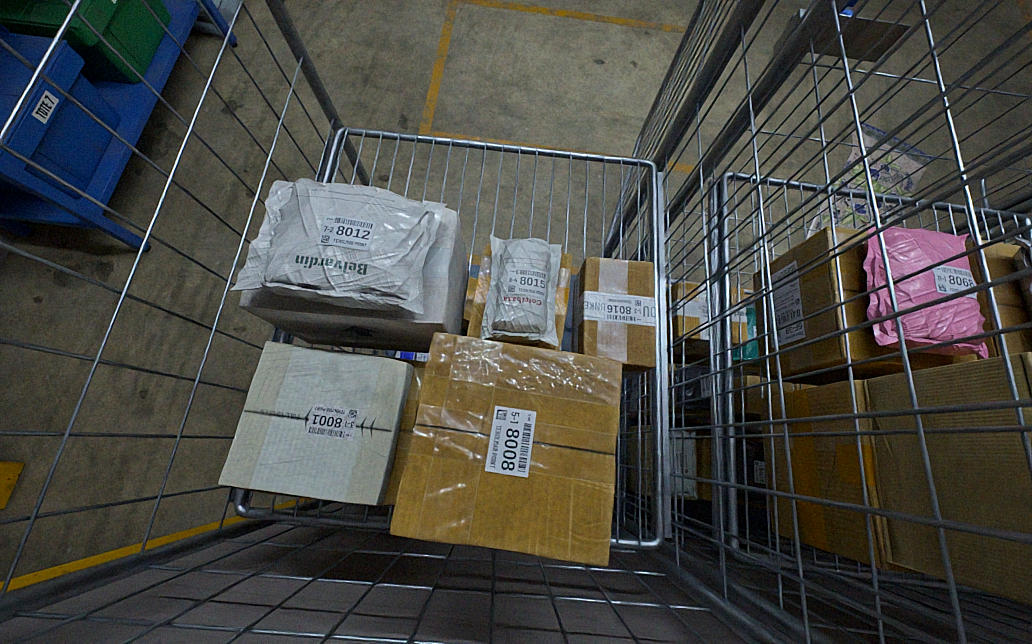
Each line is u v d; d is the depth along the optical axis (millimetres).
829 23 580
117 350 1504
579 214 1786
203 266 517
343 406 504
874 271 525
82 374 1472
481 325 580
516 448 362
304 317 505
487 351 388
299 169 1774
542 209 1783
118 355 1499
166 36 1710
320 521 594
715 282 754
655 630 610
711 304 751
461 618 575
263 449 484
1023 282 543
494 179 1815
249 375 1504
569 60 2047
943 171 1971
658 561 648
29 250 1598
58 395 1447
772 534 1187
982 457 364
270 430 491
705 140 1946
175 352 1514
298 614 532
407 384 533
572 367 387
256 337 1547
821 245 585
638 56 2081
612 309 596
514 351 389
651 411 687
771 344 671
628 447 1306
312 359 518
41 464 1379
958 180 1960
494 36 2066
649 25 2150
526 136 1894
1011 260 570
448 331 538
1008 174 1988
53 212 1448
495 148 809
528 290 531
